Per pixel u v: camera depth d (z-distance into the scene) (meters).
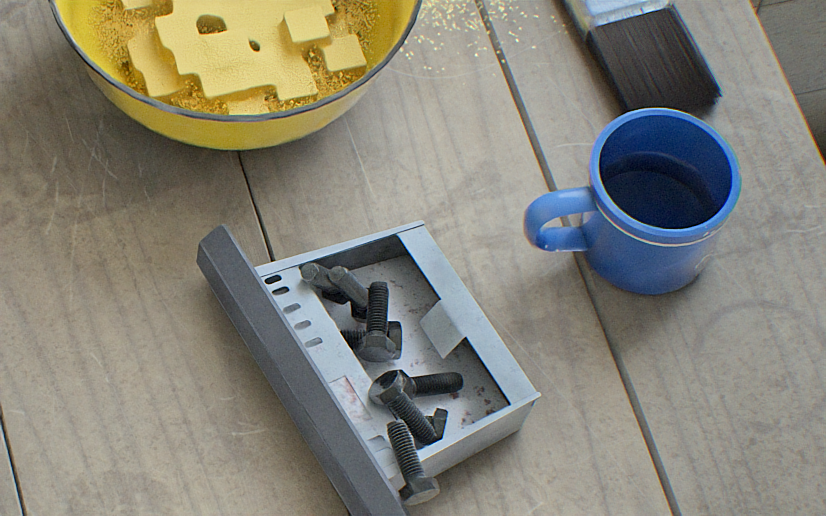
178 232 1.105
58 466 1.045
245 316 1.048
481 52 1.158
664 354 1.074
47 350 1.074
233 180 1.120
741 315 1.084
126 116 1.138
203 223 1.108
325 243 1.103
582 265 1.099
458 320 1.050
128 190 1.117
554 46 1.160
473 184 1.119
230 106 1.103
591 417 1.058
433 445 1.011
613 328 1.080
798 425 1.056
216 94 1.099
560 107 1.142
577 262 1.101
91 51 1.122
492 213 1.111
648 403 1.061
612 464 1.046
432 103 1.142
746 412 1.059
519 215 1.111
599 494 1.038
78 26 1.120
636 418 1.061
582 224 1.083
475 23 1.167
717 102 1.138
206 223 1.108
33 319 1.082
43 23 1.166
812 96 2.039
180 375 1.068
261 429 1.054
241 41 1.112
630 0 1.154
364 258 1.084
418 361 1.066
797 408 1.060
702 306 1.086
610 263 1.074
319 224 1.108
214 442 1.051
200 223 1.108
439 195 1.116
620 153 1.089
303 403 1.026
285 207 1.112
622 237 1.050
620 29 1.145
